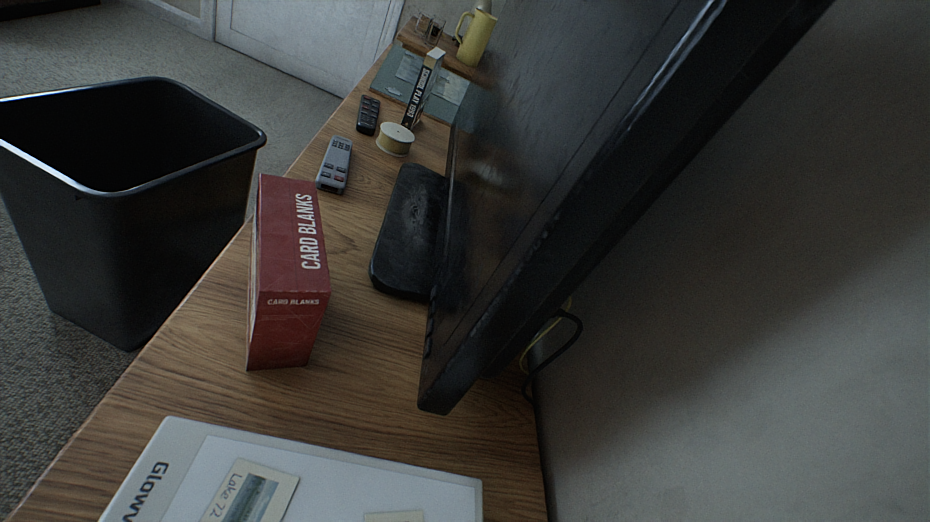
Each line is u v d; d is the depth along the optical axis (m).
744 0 0.168
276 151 1.711
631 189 0.228
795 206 0.312
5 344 0.823
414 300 0.575
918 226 0.238
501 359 0.383
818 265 0.282
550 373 0.554
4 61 1.388
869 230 0.260
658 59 0.193
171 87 0.905
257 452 0.309
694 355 0.350
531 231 0.268
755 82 0.220
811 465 0.247
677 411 0.347
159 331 0.391
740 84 0.218
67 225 0.683
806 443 0.253
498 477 0.437
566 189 0.240
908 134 0.259
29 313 0.882
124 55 1.723
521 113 0.395
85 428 0.314
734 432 0.296
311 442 0.379
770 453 0.270
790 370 0.276
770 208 0.331
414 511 0.327
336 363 0.450
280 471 0.307
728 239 0.359
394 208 0.684
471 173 0.527
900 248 0.242
